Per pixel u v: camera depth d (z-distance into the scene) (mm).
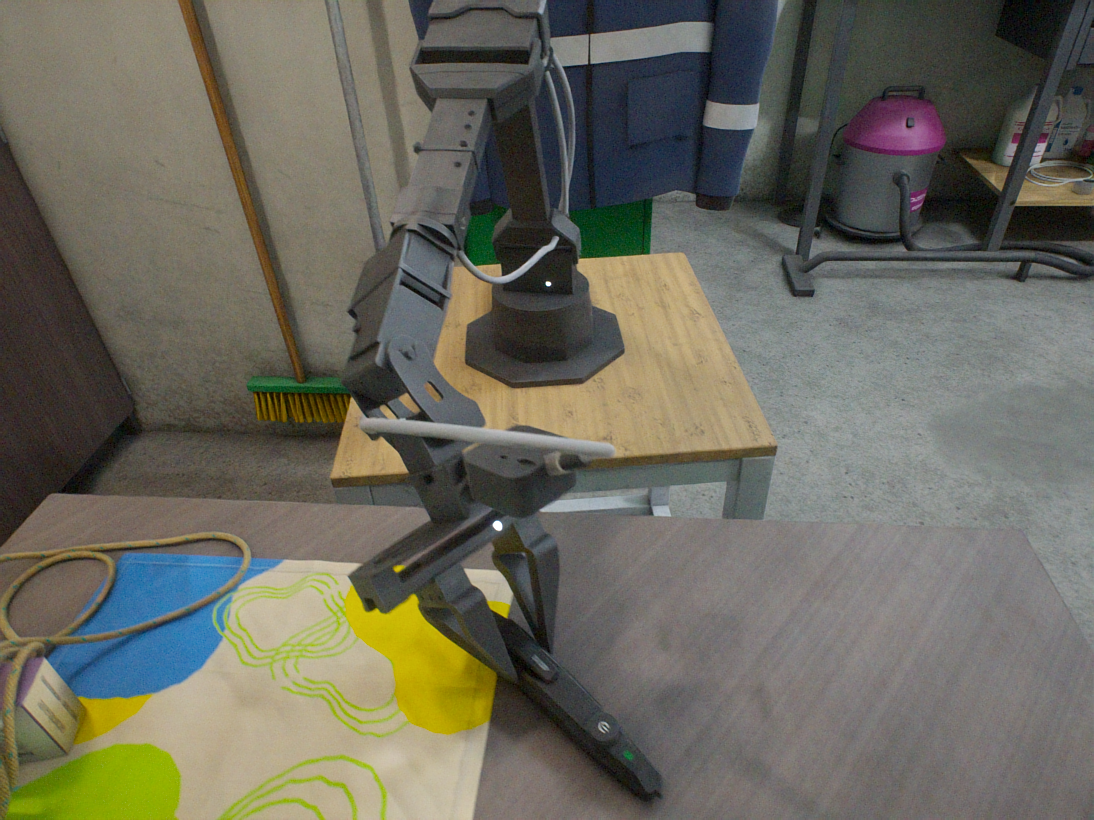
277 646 497
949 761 419
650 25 1139
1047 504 1578
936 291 2346
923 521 1553
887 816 396
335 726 450
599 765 425
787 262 2489
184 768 433
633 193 1311
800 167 2922
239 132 1404
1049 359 2015
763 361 2064
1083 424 1785
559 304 859
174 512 609
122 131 1424
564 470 355
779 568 536
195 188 1483
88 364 1694
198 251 1573
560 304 858
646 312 997
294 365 1681
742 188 2995
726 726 441
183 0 1226
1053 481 1634
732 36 1152
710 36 1169
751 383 1981
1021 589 512
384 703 461
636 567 542
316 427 1856
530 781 419
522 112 686
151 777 429
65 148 1456
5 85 1389
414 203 493
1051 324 2160
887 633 488
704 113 1247
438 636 500
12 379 1484
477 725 447
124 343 1746
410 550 406
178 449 1852
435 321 453
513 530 458
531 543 459
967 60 2635
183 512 609
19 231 1493
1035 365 1995
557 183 1315
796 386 1962
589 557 552
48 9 1298
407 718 452
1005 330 2143
